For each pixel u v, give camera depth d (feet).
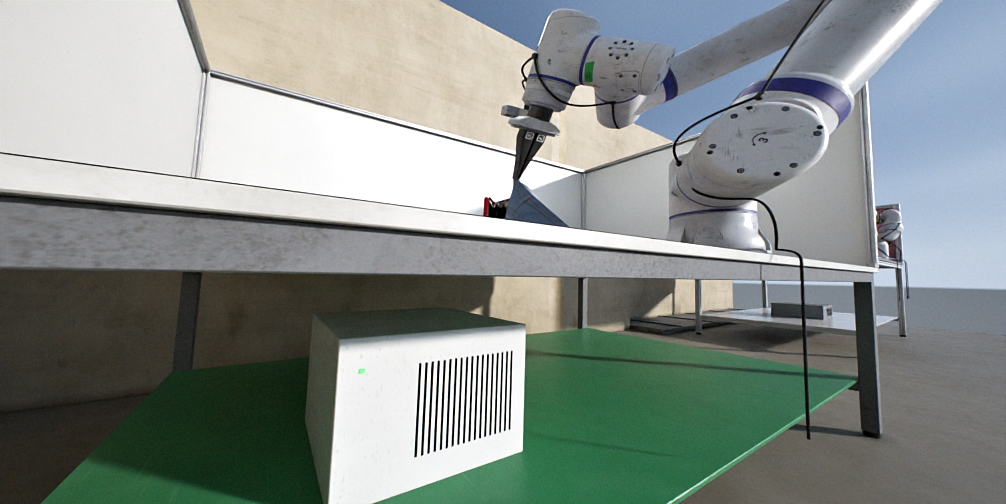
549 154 8.913
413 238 0.803
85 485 1.626
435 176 5.403
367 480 1.522
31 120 1.307
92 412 3.807
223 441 2.067
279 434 2.168
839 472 2.870
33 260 0.485
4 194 0.473
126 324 4.343
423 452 1.671
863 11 1.543
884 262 8.538
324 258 0.695
